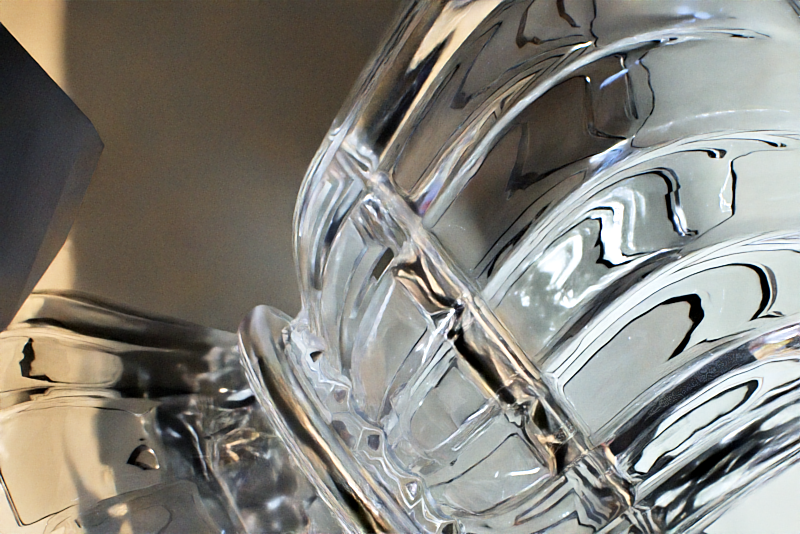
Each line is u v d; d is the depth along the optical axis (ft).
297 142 0.532
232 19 0.520
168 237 0.546
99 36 0.524
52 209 0.341
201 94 0.529
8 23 0.525
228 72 0.525
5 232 0.312
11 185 0.300
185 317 0.555
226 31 0.521
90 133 0.345
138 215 0.544
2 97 0.267
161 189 0.540
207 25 0.521
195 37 0.522
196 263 0.548
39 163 0.312
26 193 0.313
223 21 0.520
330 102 0.526
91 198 0.543
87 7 0.521
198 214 0.542
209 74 0.526
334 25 0.518
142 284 0.552
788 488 0.560
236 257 0.547
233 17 0.519
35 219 0.331
